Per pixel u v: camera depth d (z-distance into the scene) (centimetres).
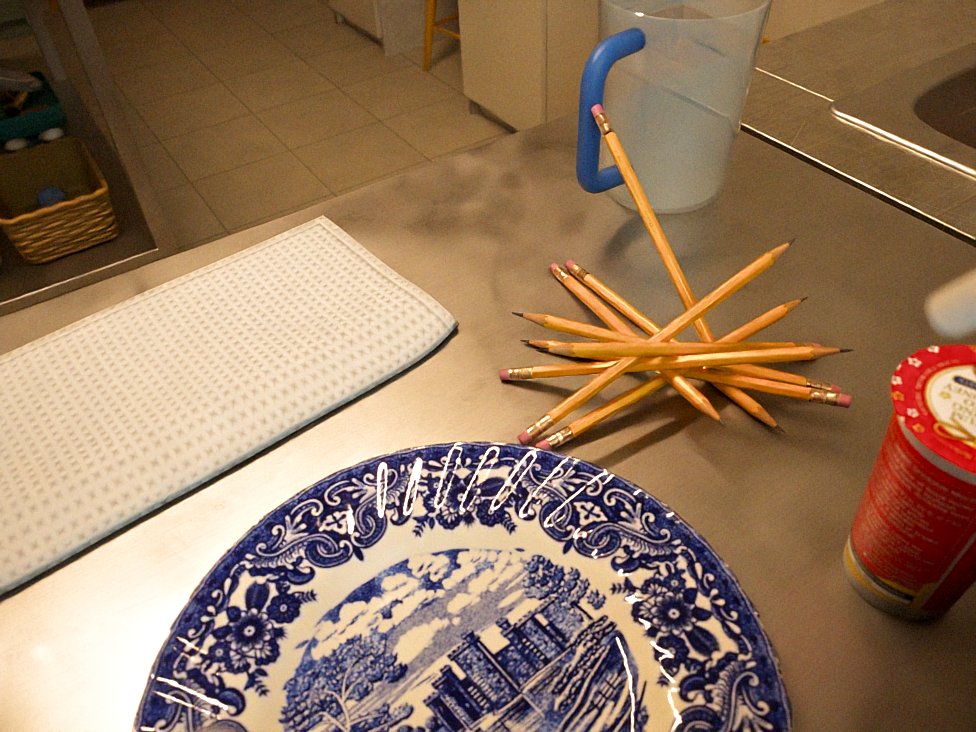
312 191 235.5
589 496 37.5
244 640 33.2
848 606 35.1
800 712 31.9
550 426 42.4
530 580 35.9
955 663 33.1
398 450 39.8
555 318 43.2
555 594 35.3
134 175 165.8
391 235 57.8
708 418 43.6
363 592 35.7
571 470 38.5
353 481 38.6
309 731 31.4
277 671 32.6
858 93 70.4
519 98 235.1
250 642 33.1
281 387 45.2
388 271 52.8
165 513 40.3
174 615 36.1
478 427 43.8
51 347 48.5
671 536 35.7
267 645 33.1
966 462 27.0
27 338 50.9
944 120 75.1
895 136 64.6
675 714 30.4
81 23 144.7
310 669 33.2
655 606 33.6
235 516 40.0
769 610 35.1
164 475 41.1
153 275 55.4
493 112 251.2
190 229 223.2
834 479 40.2
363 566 36.2
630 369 43.2
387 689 32.5
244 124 269.1
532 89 227.4
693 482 40.4
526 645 33.7
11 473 41.4
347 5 312.6
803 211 57.9
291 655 33.3
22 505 39.7
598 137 50.2
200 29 335.1
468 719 31.5
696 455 41.7
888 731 31.2
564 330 43.3
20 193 191.1
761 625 32.2
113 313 50.7
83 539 38.7
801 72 74.9
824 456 41.3
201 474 41.4
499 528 37.1
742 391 44.1
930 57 76.1
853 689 32.4
